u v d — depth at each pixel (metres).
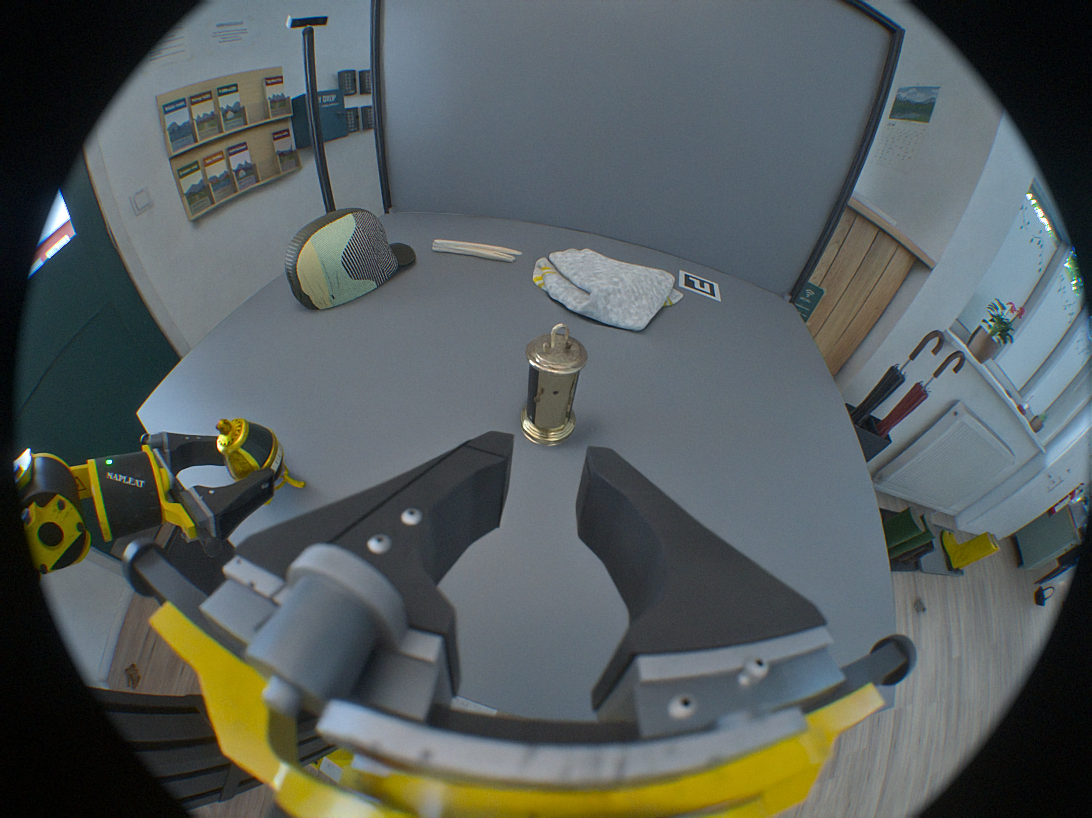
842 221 0.555
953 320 0.478
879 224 0.461
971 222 0.259
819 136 0.351
